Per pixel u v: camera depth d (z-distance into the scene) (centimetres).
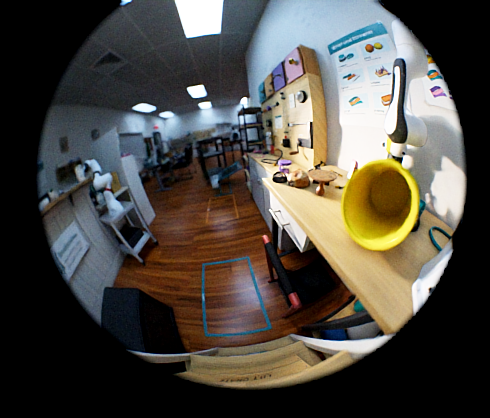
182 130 663.5
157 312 25.8
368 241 14.6
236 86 394.0
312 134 68.0
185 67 188.0
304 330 27.4
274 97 104.2
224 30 100.0
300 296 54.0
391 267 7.9
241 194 221.6
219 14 60.6
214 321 39.7
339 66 38.7
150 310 22.5
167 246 108.1
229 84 363.8
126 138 285.6
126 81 120.8
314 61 50.7
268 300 57.2
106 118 162.1
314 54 48.6
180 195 237.5
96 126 126.7
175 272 77.7
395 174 18.2
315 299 48.6
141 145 390.1
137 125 342.9
